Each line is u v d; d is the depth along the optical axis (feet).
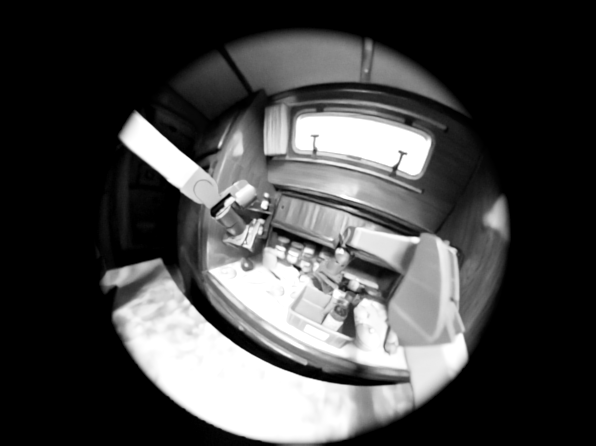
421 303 0.187
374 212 1.596
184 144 2.234
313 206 2.028
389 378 0.338
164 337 0.234
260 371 0.369
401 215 1.201
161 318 0.315
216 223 1.180
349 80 0.497
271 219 2.085
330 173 1.398
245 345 0.992
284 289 1.420
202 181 0.432
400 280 1.427
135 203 1.964
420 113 0.398
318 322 1.044
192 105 0.804
